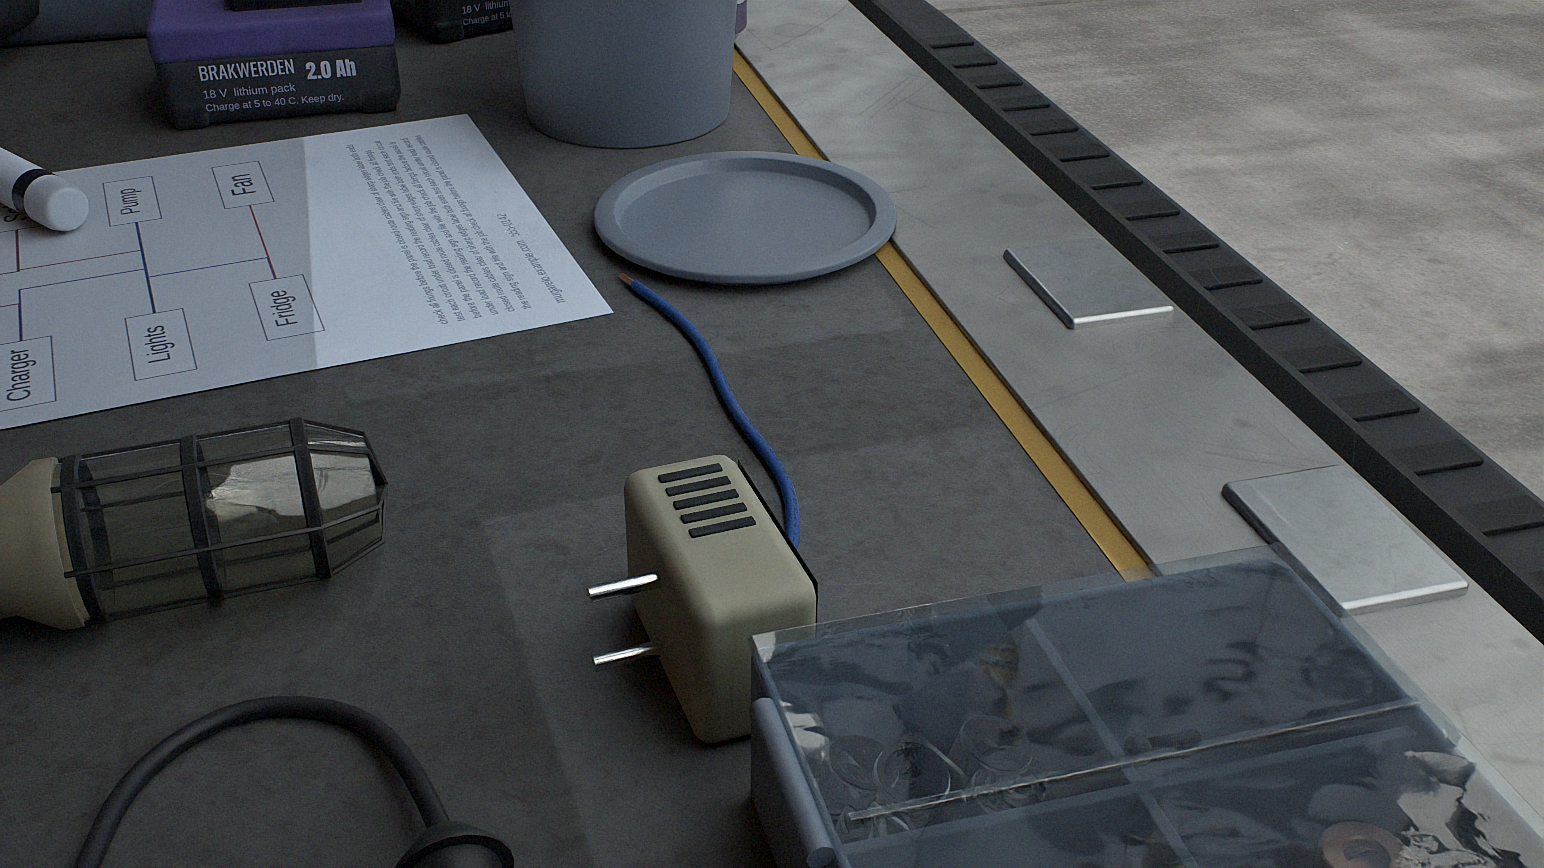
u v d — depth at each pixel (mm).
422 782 328
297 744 353
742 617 333
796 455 457
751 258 565
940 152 654
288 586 403
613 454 457
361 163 645
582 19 627
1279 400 483
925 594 401
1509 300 1888
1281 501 428
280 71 674
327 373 497
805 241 578
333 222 594
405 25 806
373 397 484
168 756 345
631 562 382
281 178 631
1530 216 2102
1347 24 2825
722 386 484
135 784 337
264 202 610
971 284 548
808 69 743
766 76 734
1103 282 543
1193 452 455
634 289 544
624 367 501
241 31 661
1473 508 555
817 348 513
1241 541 418
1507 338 1806
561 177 635
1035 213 601
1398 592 394
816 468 452
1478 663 376
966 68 968
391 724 359
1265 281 719
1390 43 2733
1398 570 401
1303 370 642
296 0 674
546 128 671
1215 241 746
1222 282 709
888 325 527
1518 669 374
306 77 679
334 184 626
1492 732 355
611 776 345
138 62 754
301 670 375
